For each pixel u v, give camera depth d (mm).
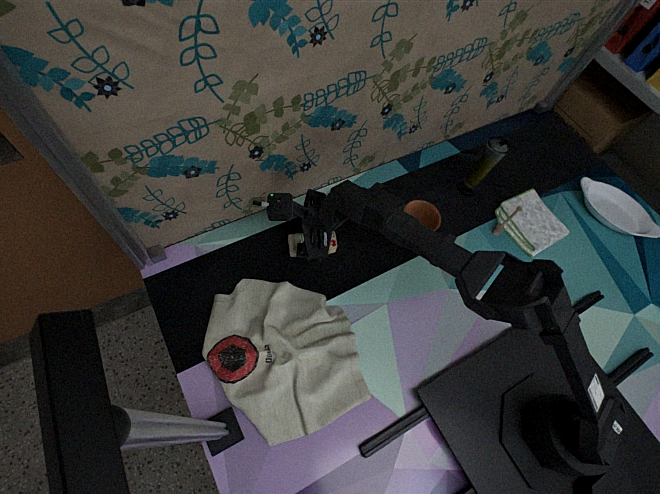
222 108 555
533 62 900
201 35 446
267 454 630
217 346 691
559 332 456
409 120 845
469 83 837
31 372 1351
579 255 894
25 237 879
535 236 887
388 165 963
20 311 1112
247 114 590
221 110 558
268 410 649
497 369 715
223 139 610
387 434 646
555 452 586
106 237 1024
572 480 627
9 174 723
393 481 631
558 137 1085
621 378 738
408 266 830
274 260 802
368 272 812
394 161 972
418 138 938
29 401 1307
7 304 1054
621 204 968
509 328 786
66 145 455
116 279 1223
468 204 930
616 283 868
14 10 337
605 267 886
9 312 1089
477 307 491
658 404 741
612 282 868
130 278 1259
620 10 865
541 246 872
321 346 695
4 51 359
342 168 877
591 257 895
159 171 598
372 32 574
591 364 501
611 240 927
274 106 604
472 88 862
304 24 504
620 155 1504
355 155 857
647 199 1382
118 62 424
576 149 1069
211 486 1249
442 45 681
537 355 736
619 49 1093
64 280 1092
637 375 765
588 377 497
